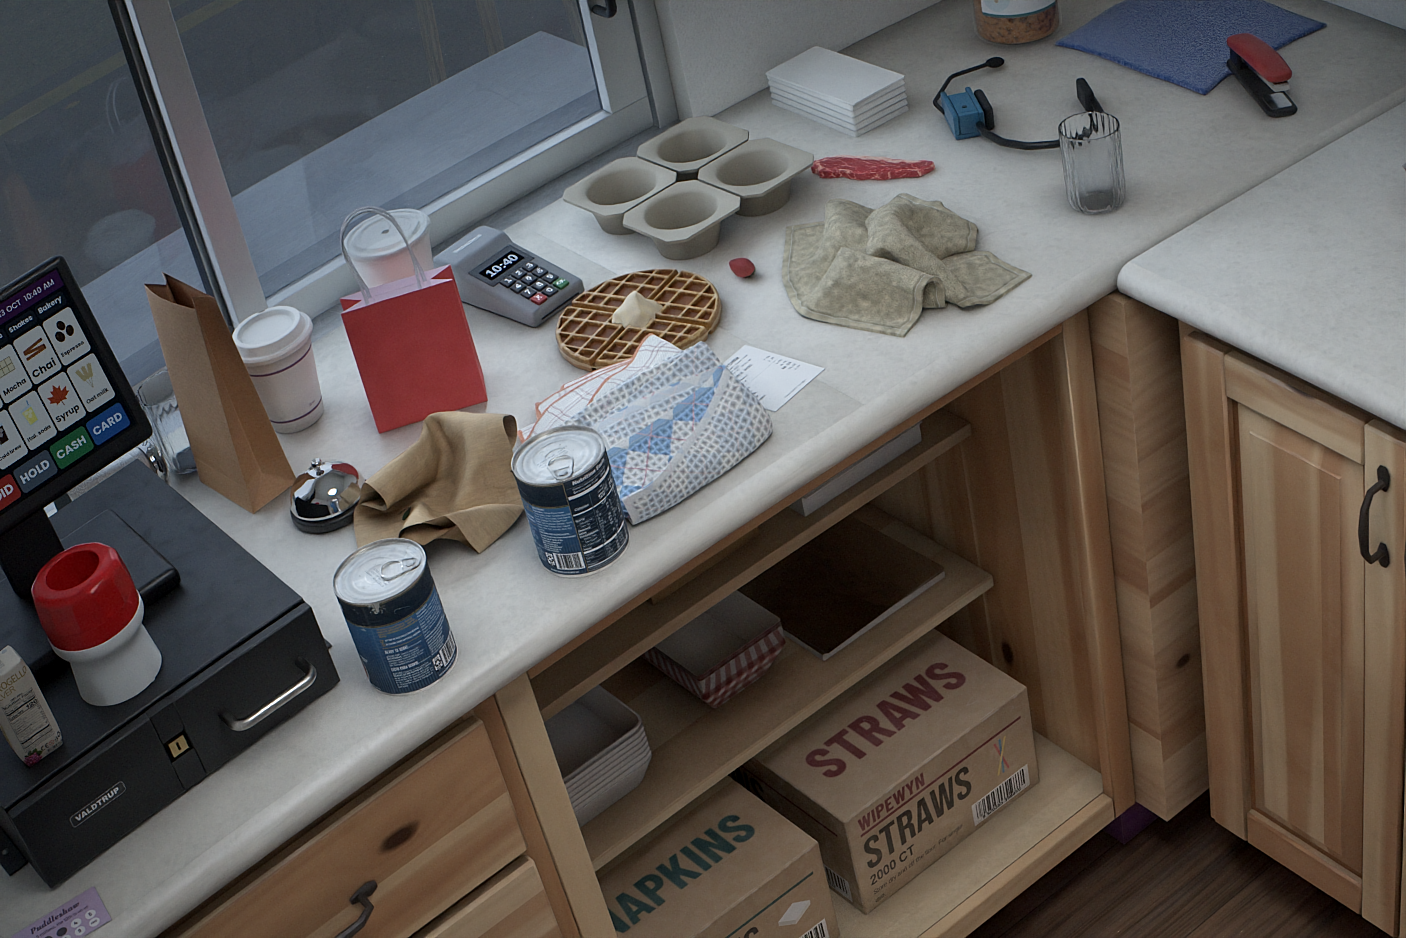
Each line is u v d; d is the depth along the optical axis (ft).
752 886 8.729
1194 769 9.602
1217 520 8.188
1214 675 8.837
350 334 7.149
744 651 8.831
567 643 6.927
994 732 9.292
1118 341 7.830
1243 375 7.552
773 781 9.187
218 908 6.358
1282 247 7.598
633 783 8.715
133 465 6.956
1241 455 7.897
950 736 9.147
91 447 6.213
